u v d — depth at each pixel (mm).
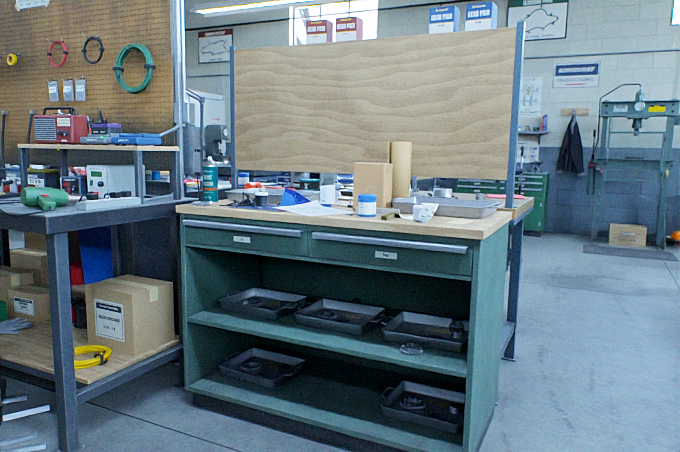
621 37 6936
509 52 2168
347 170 2556
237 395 2231
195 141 2658
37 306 2719
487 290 1854
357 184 2097
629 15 6867
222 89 9839
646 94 6892
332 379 2402
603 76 7082
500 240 2024
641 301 4133
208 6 7935
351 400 2205
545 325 3519
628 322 3612
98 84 2842
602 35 7029
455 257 1714
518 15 7435
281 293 2524
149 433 2114
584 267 5326
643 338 3304
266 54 2675
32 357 2275
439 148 2345
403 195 2263
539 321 3600
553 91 7373
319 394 2253
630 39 6895
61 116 2412
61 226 1830
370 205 1918
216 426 2176
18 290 2798
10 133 3220
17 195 2362
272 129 2714
